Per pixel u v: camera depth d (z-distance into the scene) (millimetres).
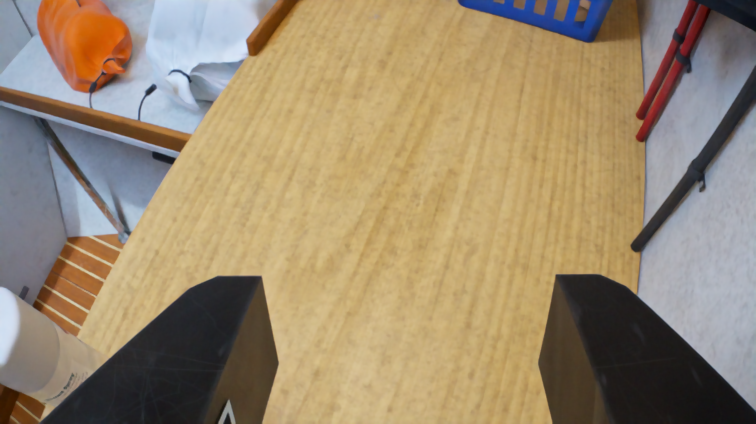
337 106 593
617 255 485
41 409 1176
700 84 401
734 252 280
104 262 1417
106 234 1466
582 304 89
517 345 444
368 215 518
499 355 440
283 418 418
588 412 74
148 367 80
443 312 464
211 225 517
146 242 509
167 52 806
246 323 93
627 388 69
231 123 587
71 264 1415
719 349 264
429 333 454
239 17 721
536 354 439
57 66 952
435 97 597
